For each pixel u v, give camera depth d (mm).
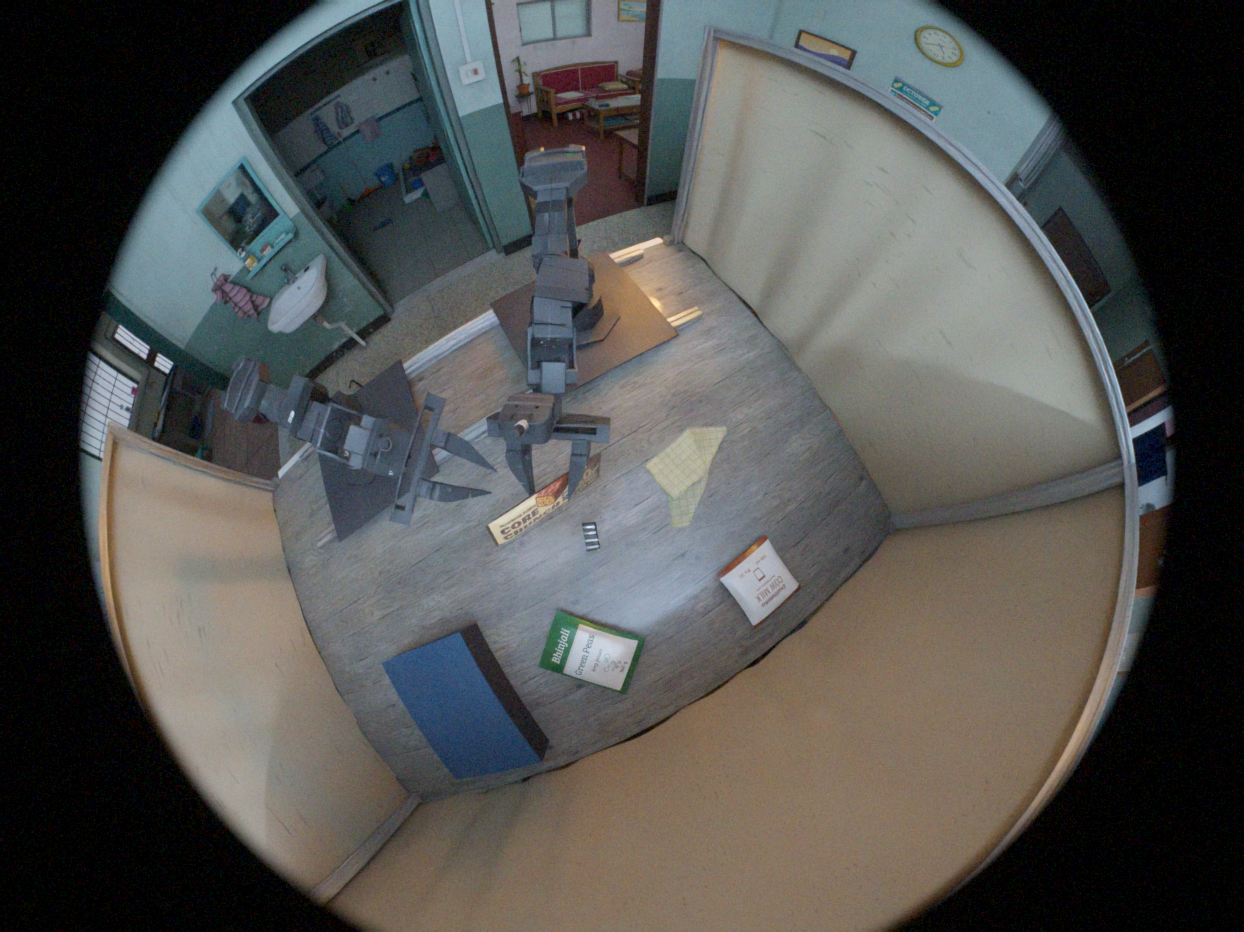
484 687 512
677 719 563
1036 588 178
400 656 514
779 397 790
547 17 1370
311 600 600
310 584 612
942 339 395
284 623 496
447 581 651
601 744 562
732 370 805
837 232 472
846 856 90
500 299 805
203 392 1730
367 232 2227
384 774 445
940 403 454
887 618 440
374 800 338
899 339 483
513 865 219
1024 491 297
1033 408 251
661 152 1759
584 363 756
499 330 819
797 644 582
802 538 699
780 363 817
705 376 797
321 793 219
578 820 330
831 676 416
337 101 1045
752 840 183
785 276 674
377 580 637
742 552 689
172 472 248
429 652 523
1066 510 185
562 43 1837
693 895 120
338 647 574
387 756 491
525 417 275
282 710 310
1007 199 124
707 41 286
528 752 475
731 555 687
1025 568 222
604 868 203
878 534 702
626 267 888
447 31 409
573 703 590
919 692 247
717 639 637
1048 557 183
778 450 753
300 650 499
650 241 928
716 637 639
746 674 594
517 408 284
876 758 204
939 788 94
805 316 701
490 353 800
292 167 1378
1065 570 136
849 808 155
